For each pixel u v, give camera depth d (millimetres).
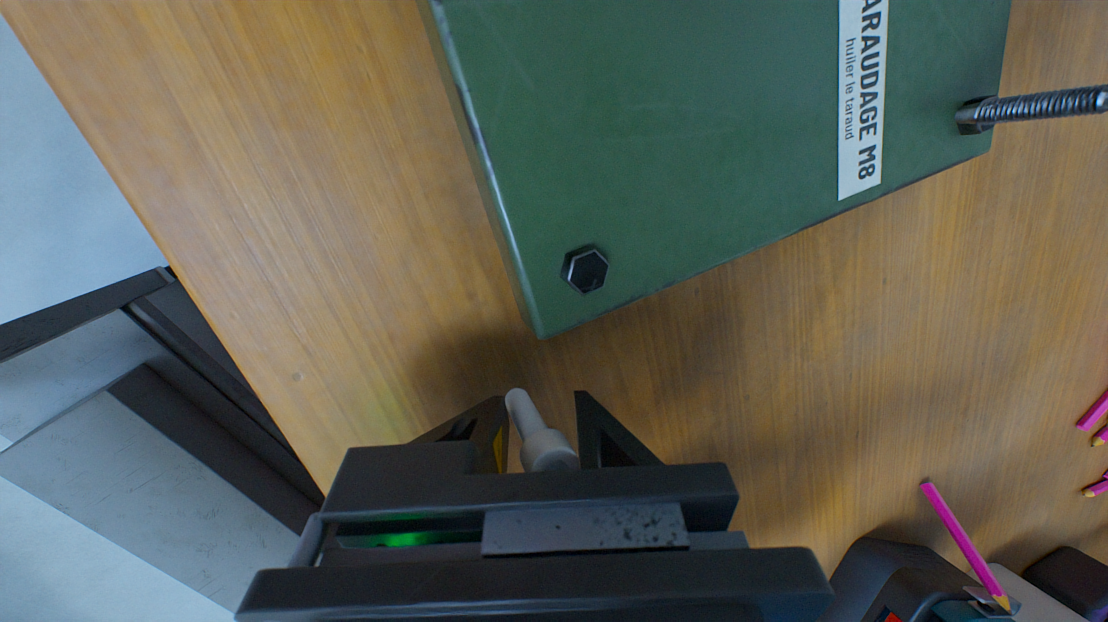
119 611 1015
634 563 72
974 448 302
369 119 118
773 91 133
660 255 137
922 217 208
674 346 180
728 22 121
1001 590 245
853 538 282
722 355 191
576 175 120
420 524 91
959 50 154
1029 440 329
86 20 94
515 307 150
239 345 124
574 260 120
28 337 490
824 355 215
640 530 79
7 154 722
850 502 266
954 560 350
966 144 171
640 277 137
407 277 134
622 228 130
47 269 784
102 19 95
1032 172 227
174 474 667
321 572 75
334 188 120
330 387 136
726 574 69
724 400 200
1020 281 256
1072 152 234
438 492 86
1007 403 298
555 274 127
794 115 139
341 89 114
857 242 198
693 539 82
